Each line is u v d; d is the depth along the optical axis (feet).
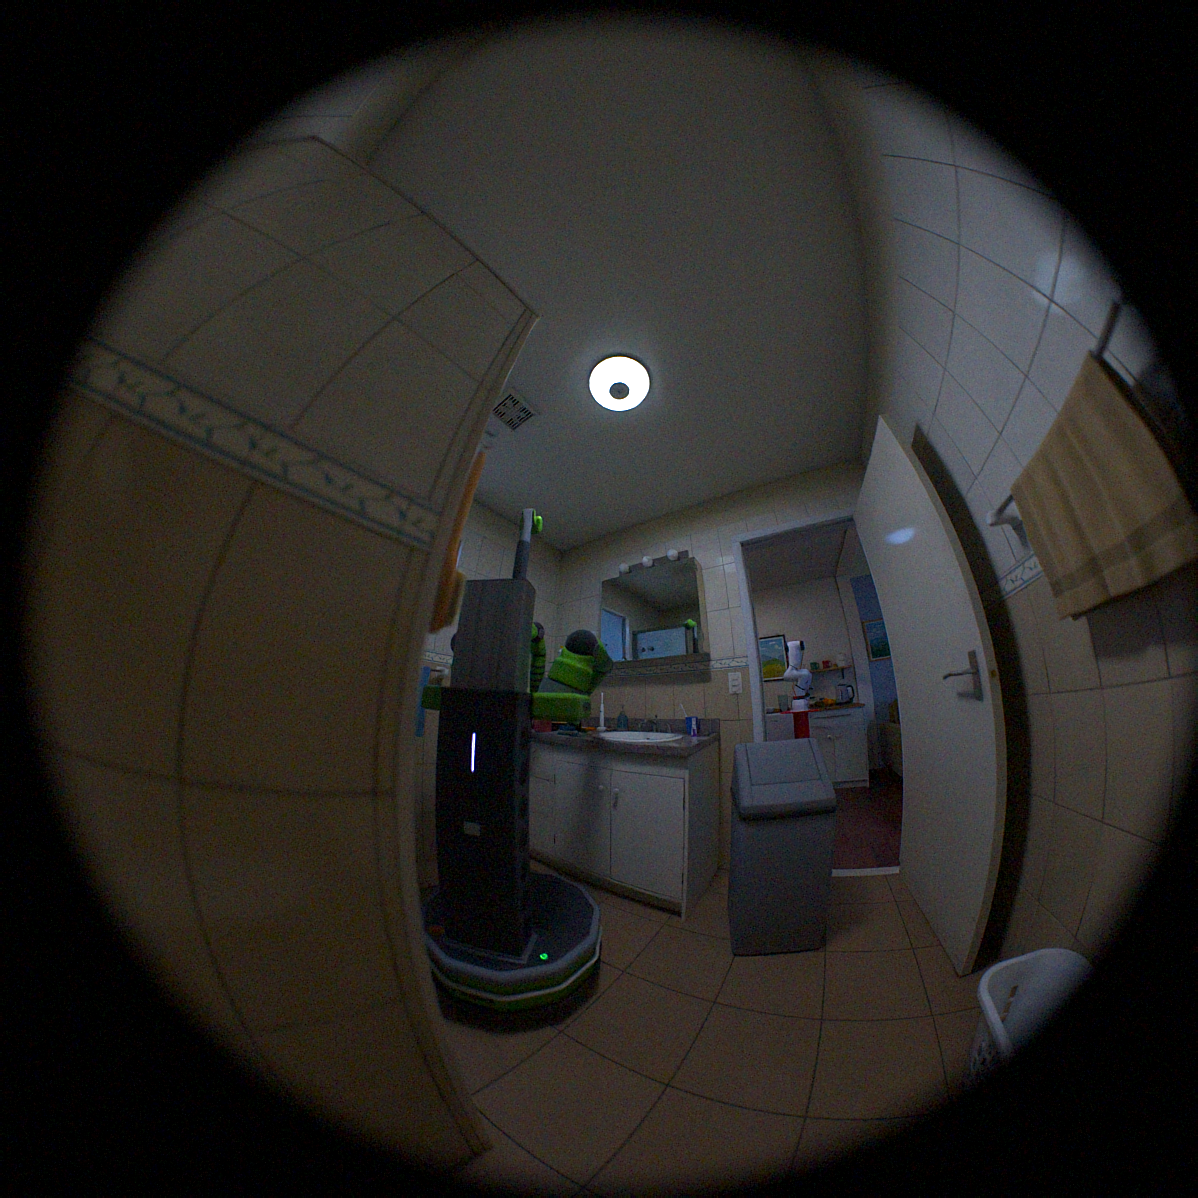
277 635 0.603
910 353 1.839
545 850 4.443
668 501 6.811
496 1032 0.979
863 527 4.246
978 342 0.872
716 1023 1.130
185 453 0.306
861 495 3.986
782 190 1.115
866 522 4.062
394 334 0.968
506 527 7.416
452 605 1.295
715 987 1.606
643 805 3.803
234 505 0.487
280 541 0.632
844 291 2.037
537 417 4.528
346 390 0.806
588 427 4.790
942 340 1.261
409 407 1.078
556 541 8.598
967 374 1.192
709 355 3.399
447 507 1.230
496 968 1.366
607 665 4.219
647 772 3.937
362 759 0.756
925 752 2.554
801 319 2.604
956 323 0.976
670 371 3.714
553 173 1.172
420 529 1.110
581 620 7.867
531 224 1.714
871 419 3.646
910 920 1.542
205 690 0.375
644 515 7.376
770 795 2.728
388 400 0.983
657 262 2.212
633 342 3.290
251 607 0.538
